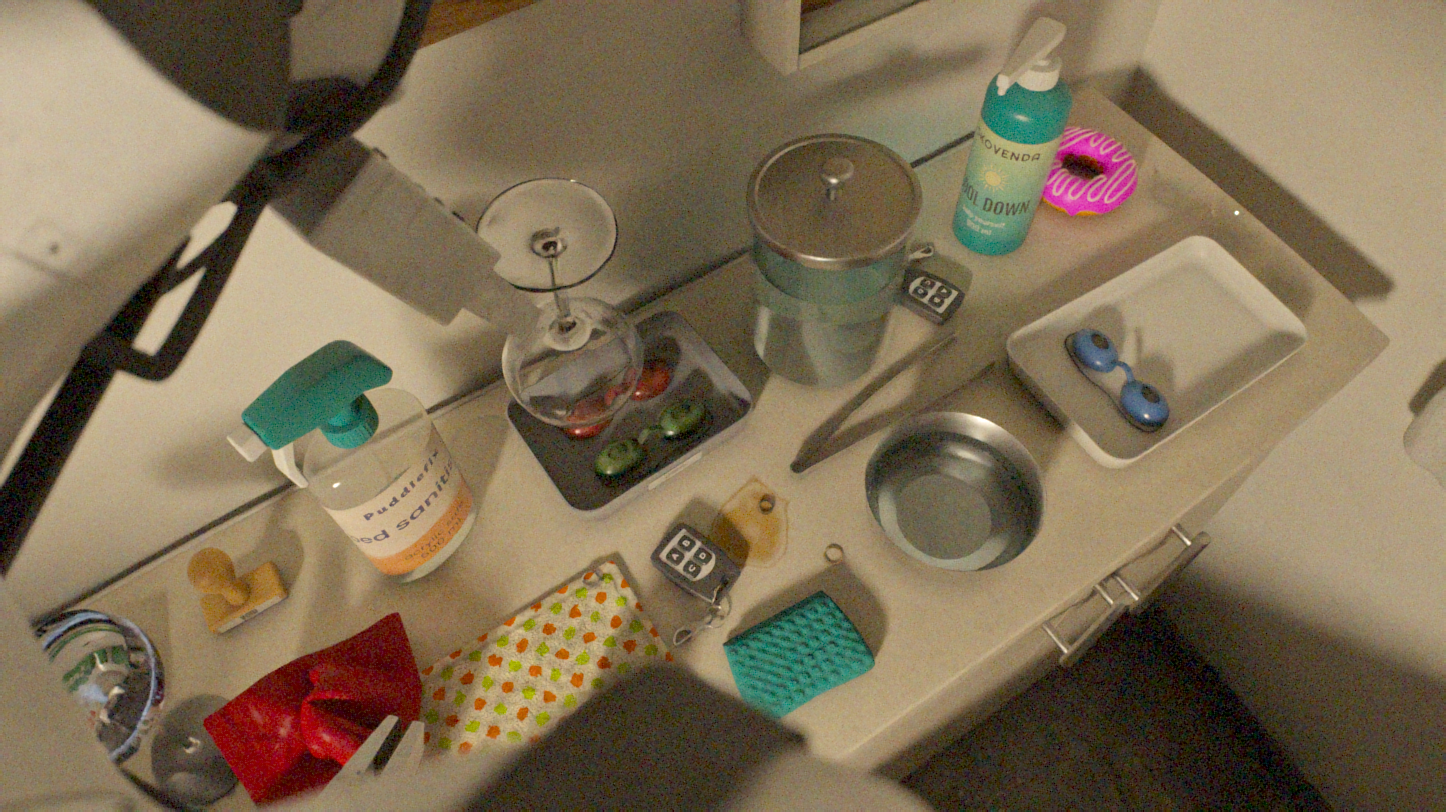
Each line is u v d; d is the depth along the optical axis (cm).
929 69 80.6
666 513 69.9
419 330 69.3
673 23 61.6
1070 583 65.7
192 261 24.1
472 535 69.5
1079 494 69.4
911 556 60.9
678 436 72.4
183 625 66.3
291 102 26.4
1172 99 99.0
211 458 66.6
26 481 20.6
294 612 66.7
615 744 8.5
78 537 64.0
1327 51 79.1
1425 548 94.2
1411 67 73.2
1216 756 140.1
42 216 15.4
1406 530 95.7
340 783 44.4
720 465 72.0
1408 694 105.4
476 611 66.3
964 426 67.6
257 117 17.9
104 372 21.1
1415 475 91.6
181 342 22.5
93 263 17.0
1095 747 142.4
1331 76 80.0
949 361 76.4
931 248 82.9
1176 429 71.5
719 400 74.9
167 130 16.1
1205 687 143.8
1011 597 65.3
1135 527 67.8
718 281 82.1
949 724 108.8
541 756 8.1
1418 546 95.0
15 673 15.5
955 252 82.8
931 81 82.1
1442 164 74.7
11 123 14.2
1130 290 79.3
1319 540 109.1
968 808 138.6
